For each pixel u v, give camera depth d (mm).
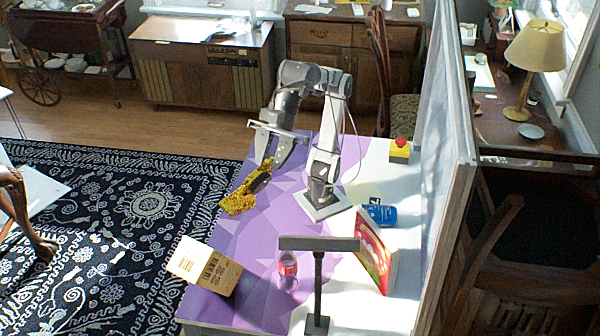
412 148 1779
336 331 1201
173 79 3372
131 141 3327
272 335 1200
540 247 1457
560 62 1936
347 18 2993
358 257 1367
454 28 1165
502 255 1437
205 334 1313
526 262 1418
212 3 3528
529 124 2045
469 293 1707
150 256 2537
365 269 1346
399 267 1355
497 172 1646
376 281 1300
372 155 1747
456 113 878
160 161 3150
